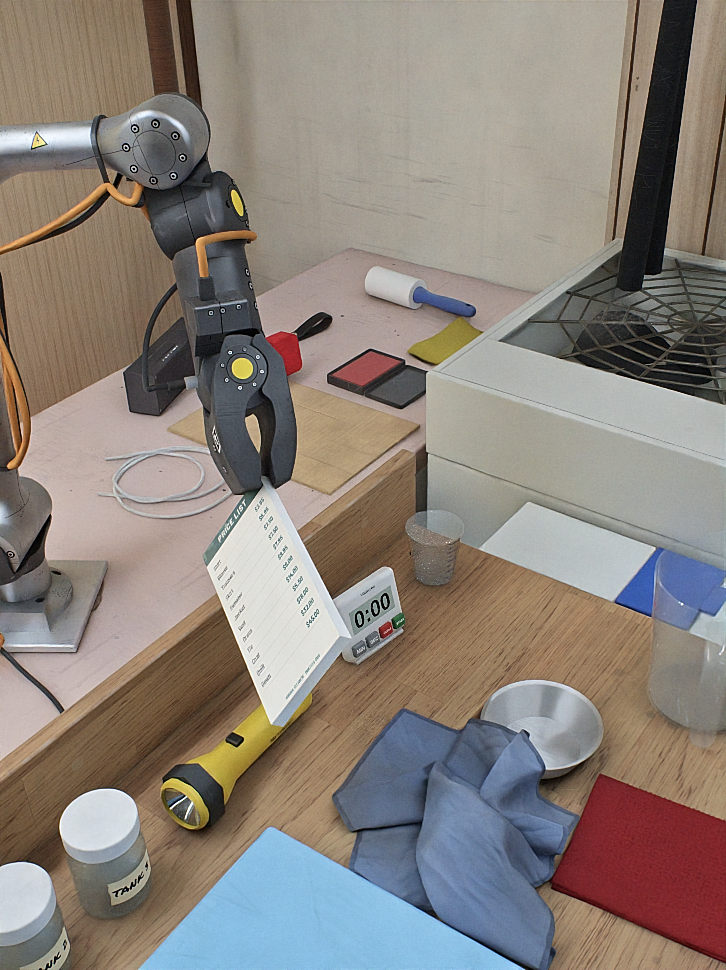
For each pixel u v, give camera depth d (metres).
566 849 0.915
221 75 2.148
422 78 1.881
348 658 1.100
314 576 0.857
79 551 1.346
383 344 1.792
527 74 1.762
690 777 0.975
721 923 0.848
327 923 0.836
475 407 1.386
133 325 2.256
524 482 1.396
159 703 1.003
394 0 1.843
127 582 1.293
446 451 1.452
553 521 1.363
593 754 1.000
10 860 0.904
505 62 1.775
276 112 2.108
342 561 1.193
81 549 1.350
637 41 1.632
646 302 1.789
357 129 2.013
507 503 1.430
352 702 1.064
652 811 0.938
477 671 1.094
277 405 0.926
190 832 0.941
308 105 2.054
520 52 1.751
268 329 1.851
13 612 1.191
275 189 2.203
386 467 1.227
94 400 1.663
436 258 2.042
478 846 0.840
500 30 1.754
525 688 1.033
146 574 1.305
